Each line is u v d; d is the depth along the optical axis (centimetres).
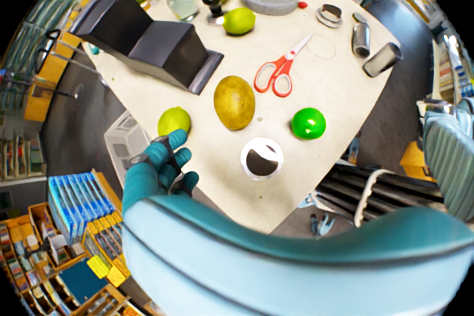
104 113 126.5
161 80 30.5
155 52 18.3
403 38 73.2
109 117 125.3
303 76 26.6
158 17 30.3
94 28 9.9
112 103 124.4
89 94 131.2
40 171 152.4
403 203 25.9
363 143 96.0
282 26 26.3
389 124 90.6
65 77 146.5
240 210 29.4
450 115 5.4
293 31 26.1
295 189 27.8
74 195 82.8
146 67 22.5
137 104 31.6
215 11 24.2
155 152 7.3
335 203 60.1
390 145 91.5
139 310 132.0
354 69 24.6
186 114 26.5
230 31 25.7
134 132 120.3
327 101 26.2
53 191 65.3
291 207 28.1
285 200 28.2
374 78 23.9
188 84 26.9
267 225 28.8
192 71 25.5
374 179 40.1
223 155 29.3
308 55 26.1
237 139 28.9
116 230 98.6
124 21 13.5
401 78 83.2
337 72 25.4
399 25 70.2
